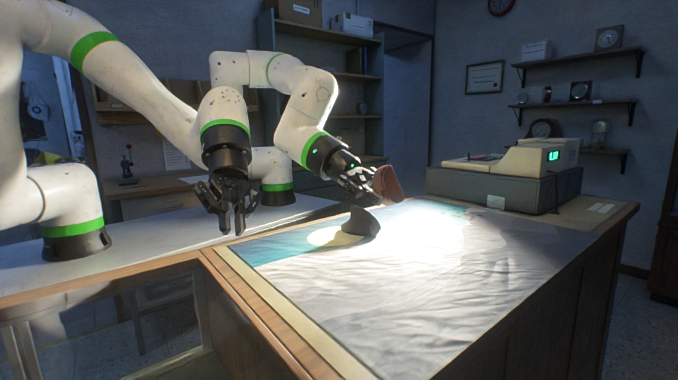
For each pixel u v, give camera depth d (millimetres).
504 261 669
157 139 1989
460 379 482
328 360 401
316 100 751
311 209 1308
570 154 1123
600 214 985
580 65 2524
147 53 1891
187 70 2037
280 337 448
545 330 732
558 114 2690
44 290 588
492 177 1063
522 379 665
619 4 2294
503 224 904
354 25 2539
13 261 851
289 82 828
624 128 2371
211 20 2082
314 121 772
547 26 2660
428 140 3709
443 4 3365
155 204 1634
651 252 2354
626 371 1541
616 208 1047
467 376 507
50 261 844
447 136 3559
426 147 3744
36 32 663
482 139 3246
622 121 2374
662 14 2135
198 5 2022
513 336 595
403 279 601
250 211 611
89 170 903
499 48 2986
